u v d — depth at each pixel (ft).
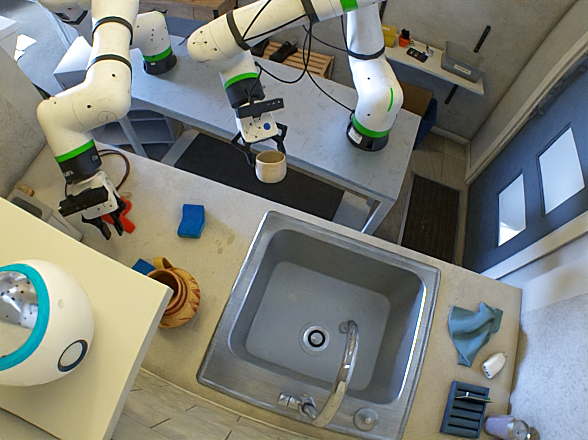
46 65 8.372
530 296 2.798
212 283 2.809
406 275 3.107
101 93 1.733
